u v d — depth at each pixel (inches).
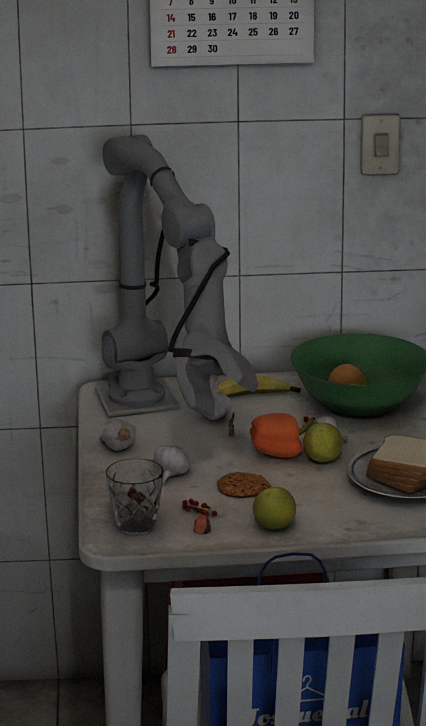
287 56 99.47
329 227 104.85
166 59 98.95
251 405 101.51
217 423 98.64
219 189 103.22
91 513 86.20
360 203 104.34
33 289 104.96
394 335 108.33
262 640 80.21
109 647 84.66
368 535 82.92
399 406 100.84
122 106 100.49
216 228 104.27
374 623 67.32
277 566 84.22
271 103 101.17
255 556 81.82
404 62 100.71
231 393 102.52
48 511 111.66
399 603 67.13
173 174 92.91
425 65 100.89
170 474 90.32
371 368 104.26
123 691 85.76
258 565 84.09
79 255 104.27
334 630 67.11
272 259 105.44
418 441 90.25
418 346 102.18
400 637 68.36
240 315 106.86
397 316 107.79
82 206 102.95
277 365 108.54
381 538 82.53
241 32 98.62
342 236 105.17
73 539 112.72
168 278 105.41
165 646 109.09
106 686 85.81
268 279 105.99
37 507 111.47
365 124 101.92
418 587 66.97
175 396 103.30
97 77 99.60
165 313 106.38
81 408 101.49
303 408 100.84
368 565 84.73
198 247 88.85
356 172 103.46
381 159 102.95
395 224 105.12
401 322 107.99
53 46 98.55
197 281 88.44
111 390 102.17
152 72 99.75
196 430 97.59
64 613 115.16
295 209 104.17
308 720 75.06
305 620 66.82
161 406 100.65
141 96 100.32
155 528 84.28
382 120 101.86
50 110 100.21
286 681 69.55
